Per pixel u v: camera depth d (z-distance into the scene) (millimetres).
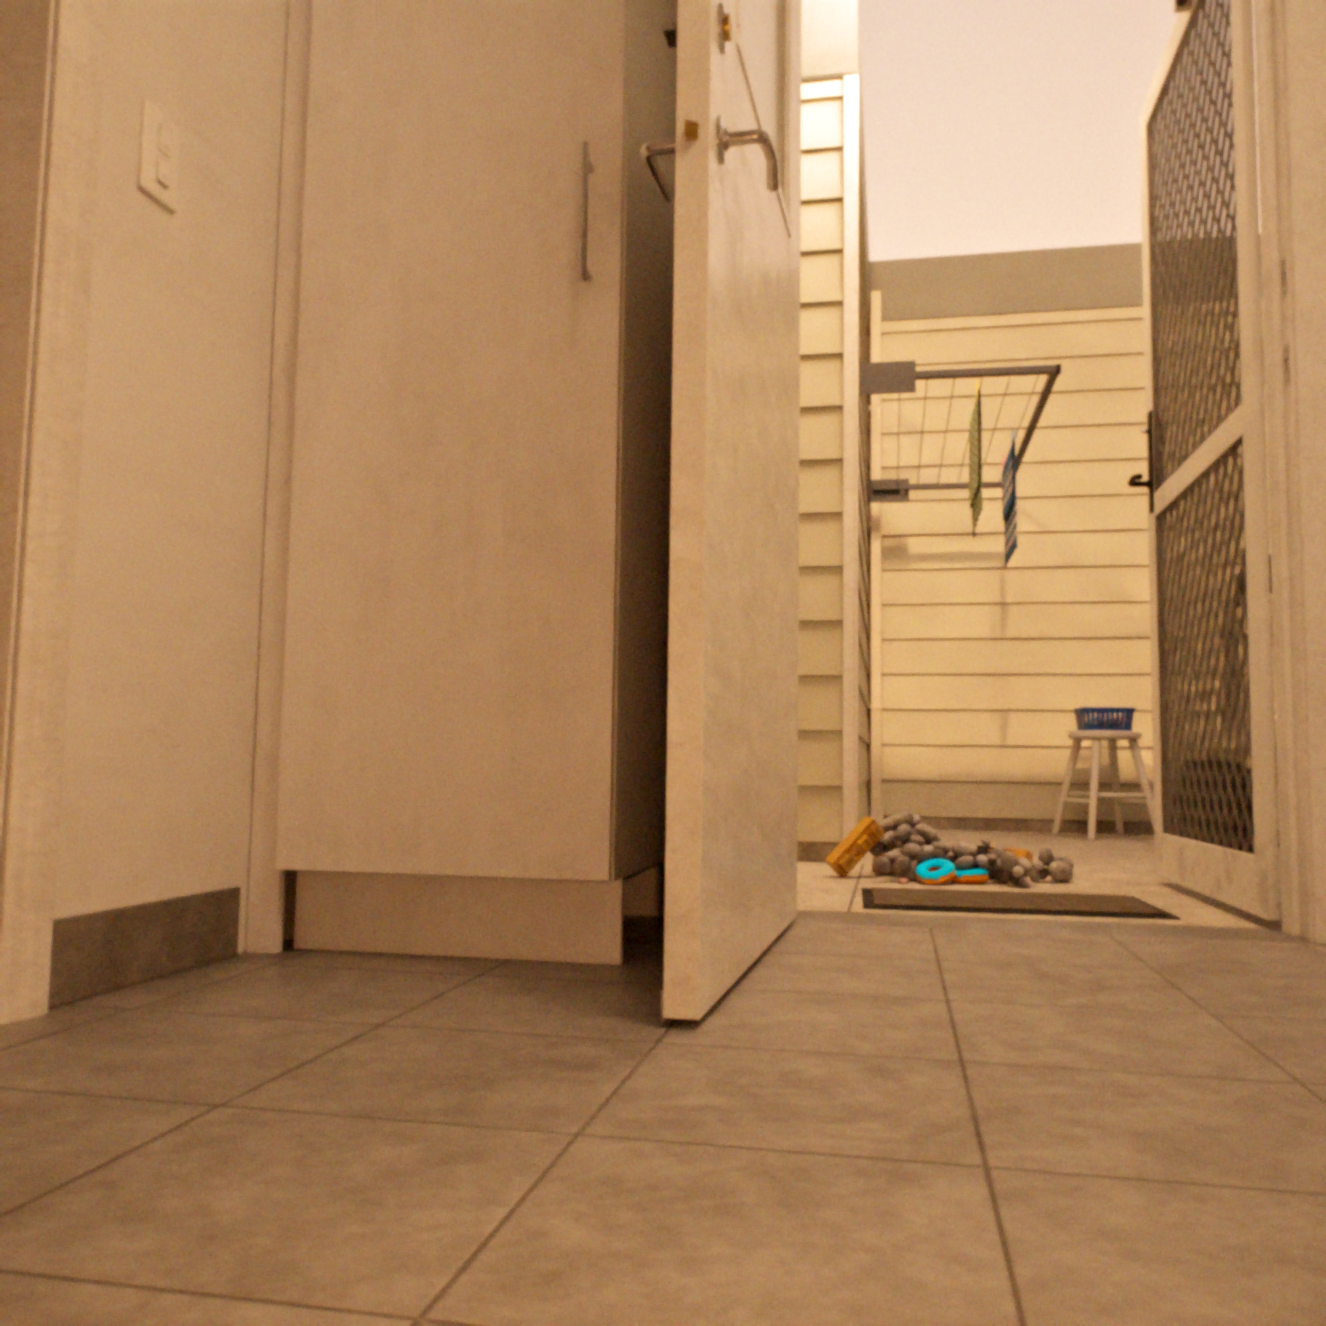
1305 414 1984
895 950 1780
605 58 1666
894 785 5358
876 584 5327
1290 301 2020
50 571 1267
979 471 3909
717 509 1340
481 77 1702
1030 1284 631
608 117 1657
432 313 1684
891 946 1820
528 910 1648
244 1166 795
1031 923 2080
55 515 1275
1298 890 1976
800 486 3516
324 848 1645
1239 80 2223
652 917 2122
